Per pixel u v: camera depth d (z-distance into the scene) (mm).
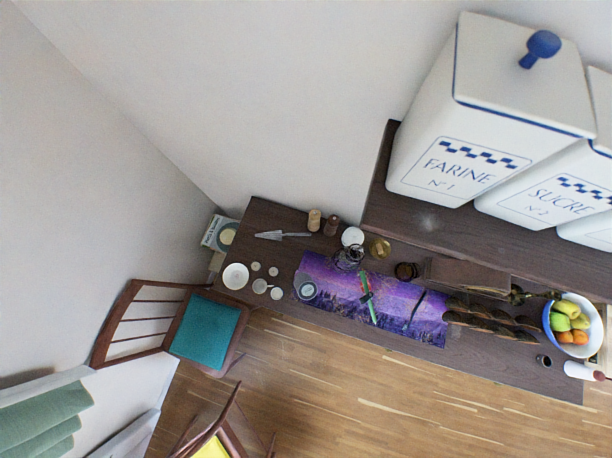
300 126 481
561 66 182
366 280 873
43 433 530
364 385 1505
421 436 1415
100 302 787
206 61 389
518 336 800
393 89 334
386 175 351
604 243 296
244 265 880
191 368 1520
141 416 1204
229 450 1019
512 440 1402
